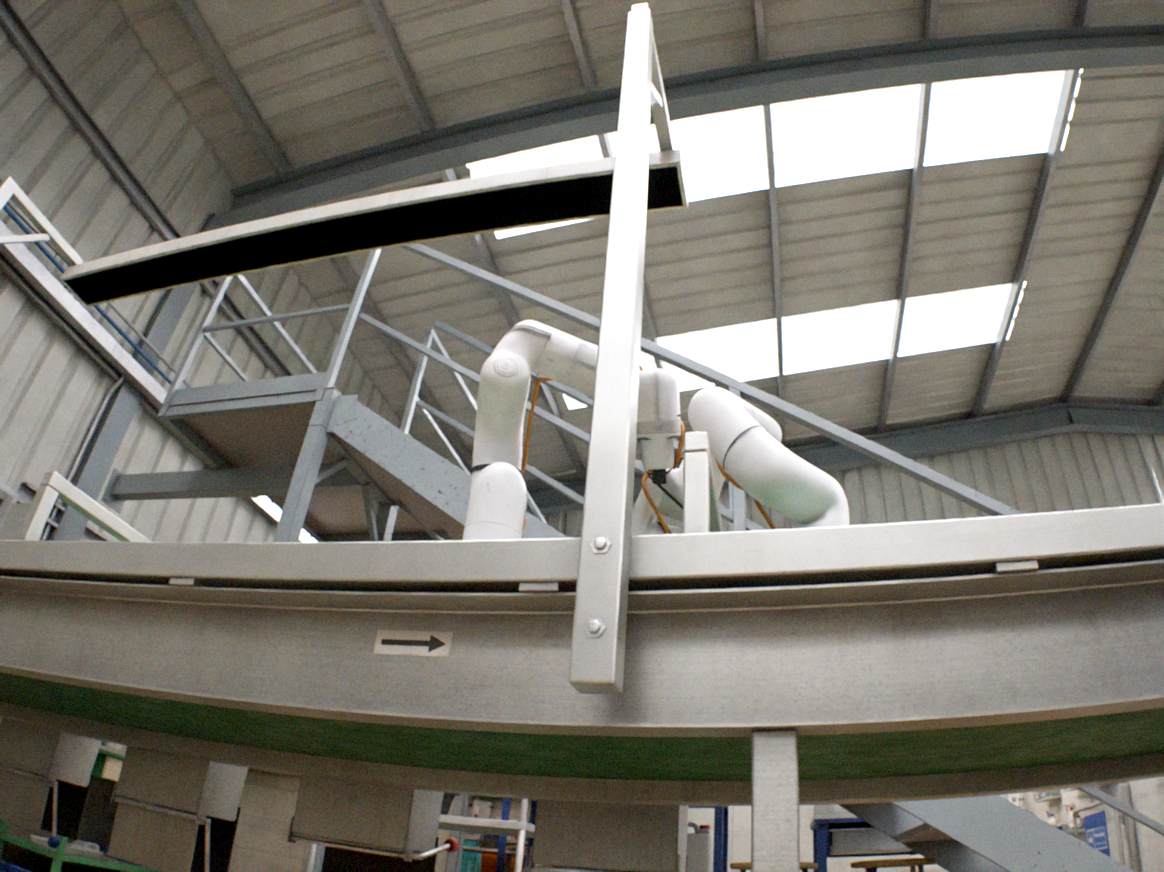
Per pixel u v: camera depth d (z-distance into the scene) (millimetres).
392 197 1657
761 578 680
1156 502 8428
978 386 9145
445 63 5349
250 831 4379
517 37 5212
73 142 4298
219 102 5402
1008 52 4974
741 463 996
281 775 4573
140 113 4912
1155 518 608
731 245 7072
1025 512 8795
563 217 1655
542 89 5602
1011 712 559
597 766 1073
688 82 5416
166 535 5149
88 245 4484
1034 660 620
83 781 1558
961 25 5127
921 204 6686
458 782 1242
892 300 7766
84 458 4406
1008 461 9238
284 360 6858
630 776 1148
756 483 969
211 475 4119
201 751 1363
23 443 3940
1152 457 8746
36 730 1532
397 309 7563
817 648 676
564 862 1185
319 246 1762
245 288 4463
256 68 5228
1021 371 8887
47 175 4100
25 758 1492
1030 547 625
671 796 1160
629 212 930
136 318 4960
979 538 642
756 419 1156
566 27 5167
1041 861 1844
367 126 5758
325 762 1307
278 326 4789
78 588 873
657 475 1195
